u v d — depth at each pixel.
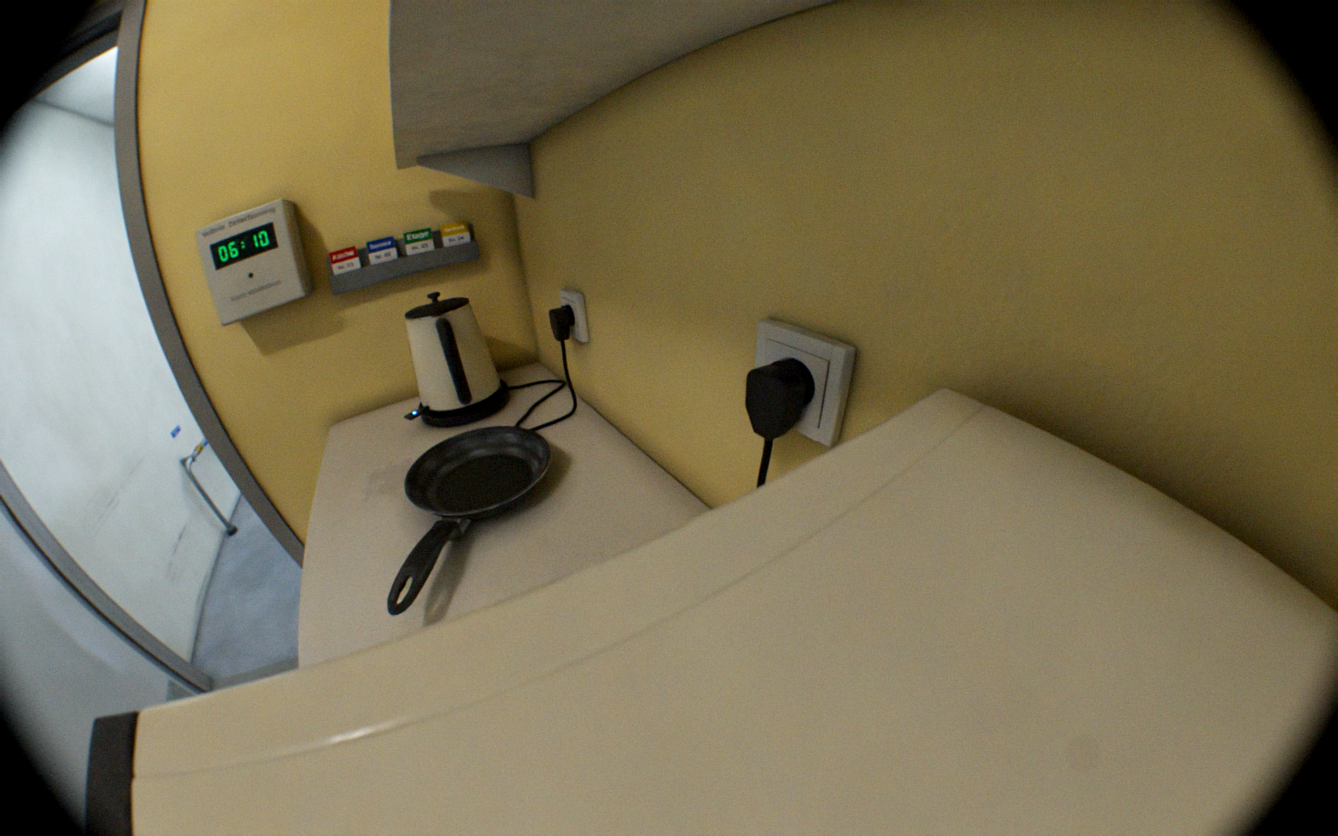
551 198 0.562
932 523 0.098
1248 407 0.061
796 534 0.100
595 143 0.401
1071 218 0.109
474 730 0.056
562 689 0.065
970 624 0.069
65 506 0.431
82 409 0.593
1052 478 0.107
